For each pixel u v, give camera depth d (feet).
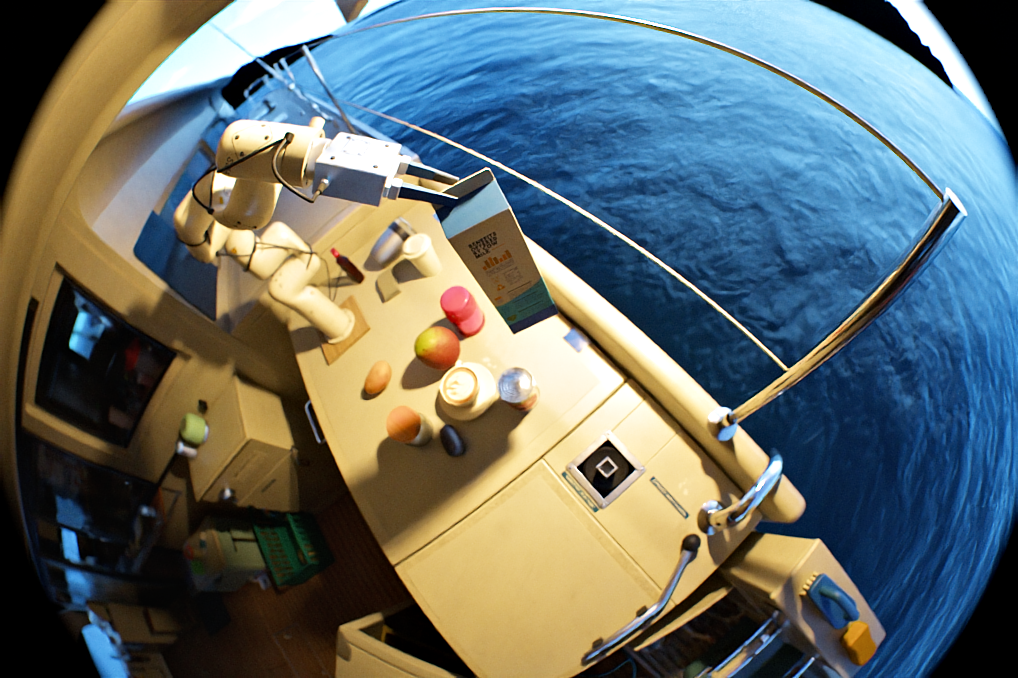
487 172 1.194
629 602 1.829
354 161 1.007
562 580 2.014
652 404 2.420
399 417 2.471
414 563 2.271
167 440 3.306
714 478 2.067
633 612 1.785
